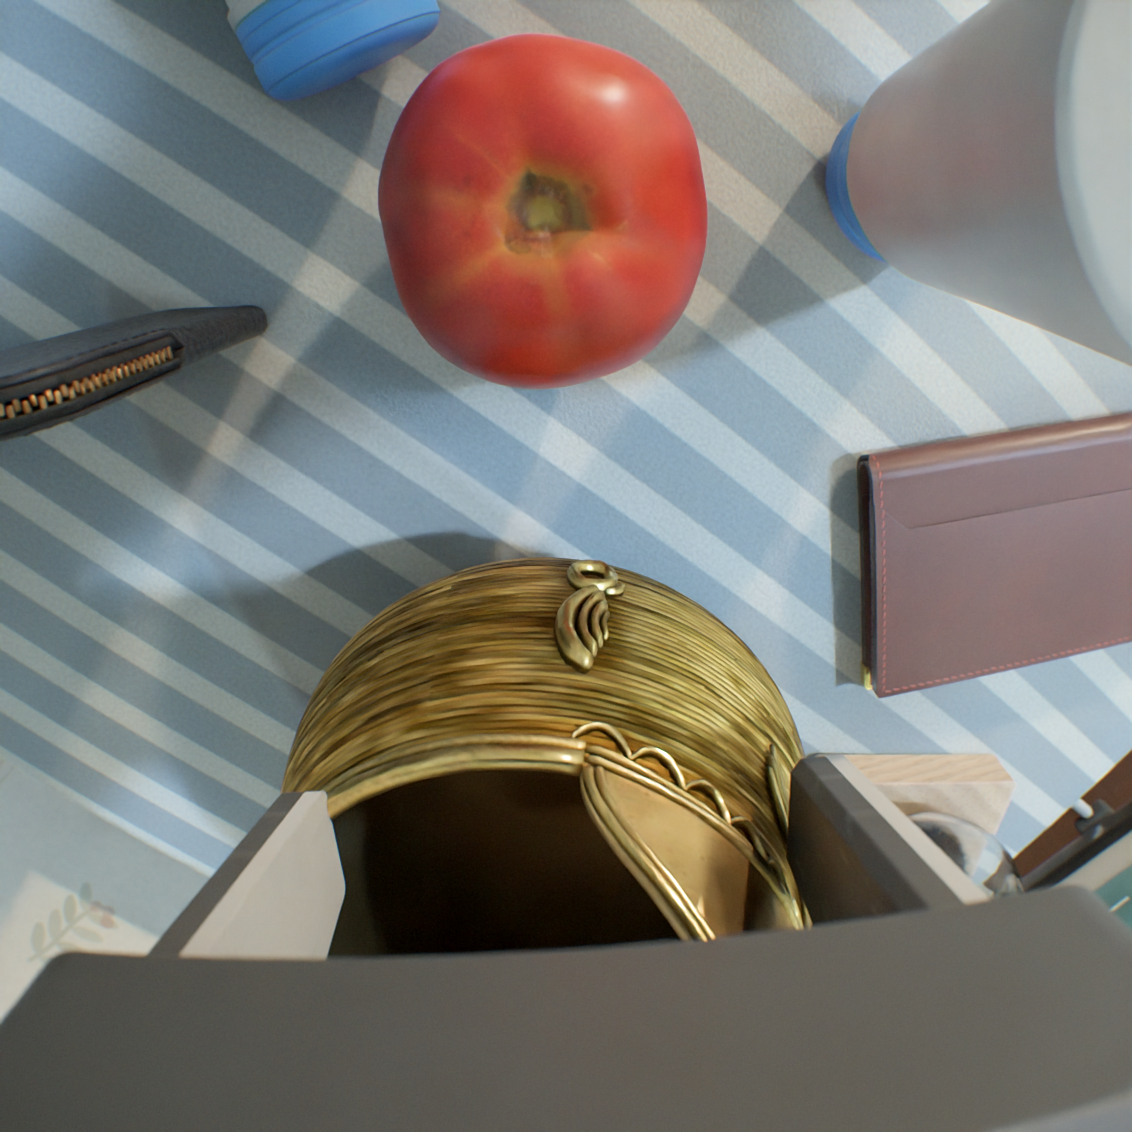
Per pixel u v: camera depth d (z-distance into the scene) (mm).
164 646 213
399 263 129
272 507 196
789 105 158
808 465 195
